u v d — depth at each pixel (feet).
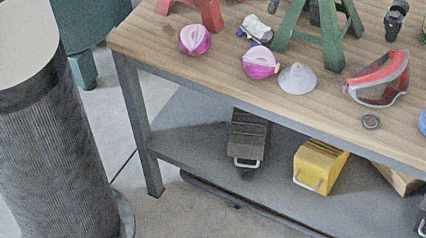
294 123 4.387
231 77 4.490
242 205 5.787
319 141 5.409
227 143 5.289
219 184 5.443
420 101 4.338
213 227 5.965
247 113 5.378
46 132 4.347
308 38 4.504
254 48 4.456
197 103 5.974
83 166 4.865
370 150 4.194
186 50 4.514
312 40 4.499
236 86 4.429
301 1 4.381
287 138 5.687
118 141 6.672
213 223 5.995
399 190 5.244
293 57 4.633
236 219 6.026
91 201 5.122
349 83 4.262
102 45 7.697
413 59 4.624
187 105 5.956
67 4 6.319
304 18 4.937
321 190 5.225
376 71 4.229
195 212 6.077
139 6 5.030
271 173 5.421
